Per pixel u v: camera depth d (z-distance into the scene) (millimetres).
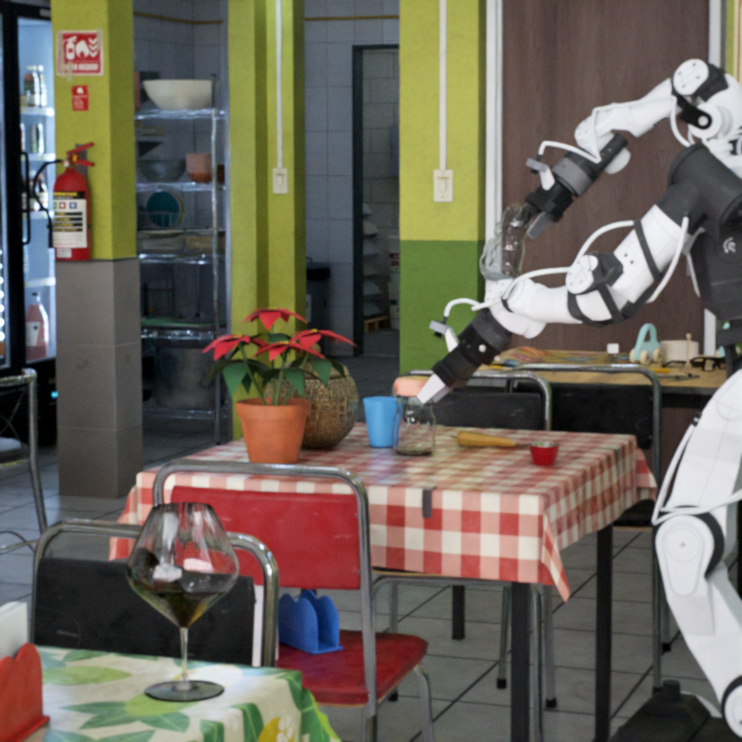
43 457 8628
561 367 4723
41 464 8429
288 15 8783
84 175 7449
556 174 4107
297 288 8954
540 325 3744
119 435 7546
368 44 12755
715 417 3623
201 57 13182
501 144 6940
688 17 6674
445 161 6934
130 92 7550
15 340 8434
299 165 8924
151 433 9378
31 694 1980
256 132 8757
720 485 3663
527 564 3365
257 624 3324
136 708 2060
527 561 3364
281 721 2156
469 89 6885
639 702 4704
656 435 4712
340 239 12975
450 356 3749
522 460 3753
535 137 6907
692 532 3643
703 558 3649
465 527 3399
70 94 7436
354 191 12899
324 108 12913
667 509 3683
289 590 5942
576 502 3567
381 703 3279
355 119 12851
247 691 2125
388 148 15259
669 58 6712
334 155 12925
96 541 6718
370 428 3924
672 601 3688
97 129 7412
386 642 3497
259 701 2100
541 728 4214
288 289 8928
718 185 3383
